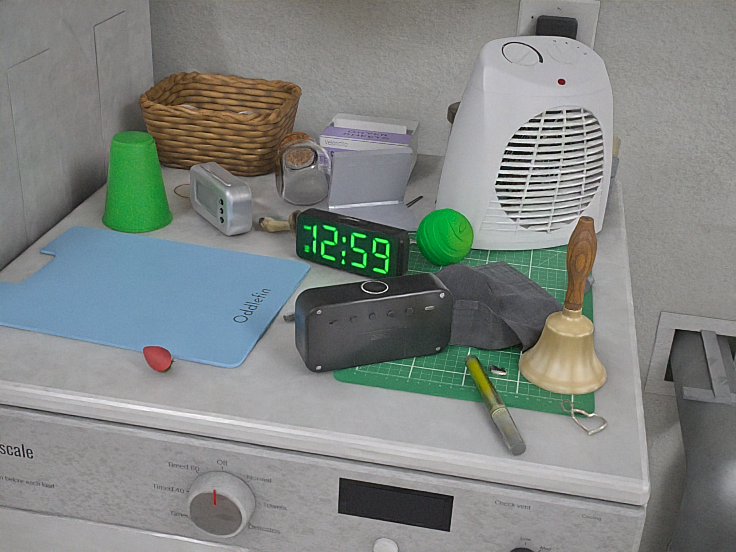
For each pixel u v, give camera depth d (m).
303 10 1.544
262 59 1.592
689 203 1.562
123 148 1.144
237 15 1.568
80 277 1.060
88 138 1.308
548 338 0.910
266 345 0.961
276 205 1.269
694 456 1.408
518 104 1.092
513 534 0.843
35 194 1.184
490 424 0.861
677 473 1.789
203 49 1.604
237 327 0.981
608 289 1.101
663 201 1.569
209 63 1.613
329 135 1.339
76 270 1.074
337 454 0.842
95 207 1.236
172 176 1.341
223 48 1.597
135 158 1.148
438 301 0.922
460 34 1.513
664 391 1.716
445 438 0.840
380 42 1.543
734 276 1.602
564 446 0.838
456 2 1.493
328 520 0.876
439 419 0.864
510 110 1.093
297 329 0.916
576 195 1.164
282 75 1.597
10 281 1.053
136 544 0.940
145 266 1.090
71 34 1.225
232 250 1.145
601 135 1.159
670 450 1.770
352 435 0.838
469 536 0.853
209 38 1.594
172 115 1.312
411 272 1.109
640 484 0.799
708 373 1.546
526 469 0.812
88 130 1.305
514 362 0.948
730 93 1.476
